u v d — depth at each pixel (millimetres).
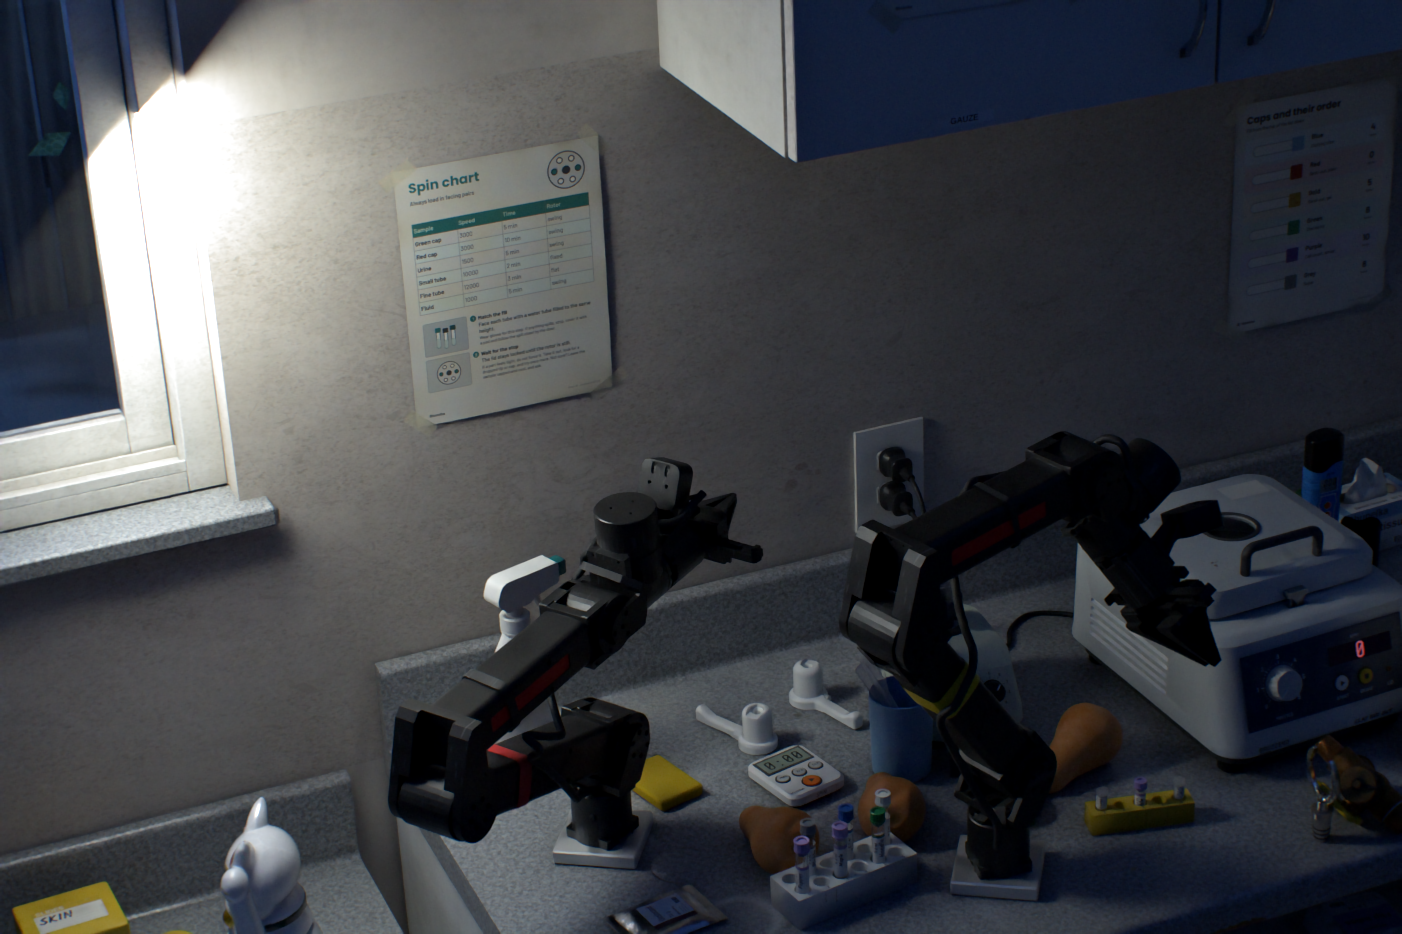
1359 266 3311
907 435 3147
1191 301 3236
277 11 2665
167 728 2929
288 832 3013
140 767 2935
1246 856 2786
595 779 2791
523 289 2886
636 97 2851
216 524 2823
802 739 3011
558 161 2843
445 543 2972
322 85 2713
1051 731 3006
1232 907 2727
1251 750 2885
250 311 2777
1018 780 2698
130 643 2872
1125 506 2655
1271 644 2881
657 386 2998
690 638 3120
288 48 2684
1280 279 3272
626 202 2895
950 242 3072
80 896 2886
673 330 2978
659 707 3081
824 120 2572
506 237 2854
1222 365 3292
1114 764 2944
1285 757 2943
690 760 2983
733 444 3066
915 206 3036
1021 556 3259
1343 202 3264
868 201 3010
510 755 2654
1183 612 2679
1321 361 3350
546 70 2800
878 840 2730
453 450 2931
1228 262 3235
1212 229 3207
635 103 2853
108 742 2908
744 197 2947
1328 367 3358
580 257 2896
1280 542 2917
